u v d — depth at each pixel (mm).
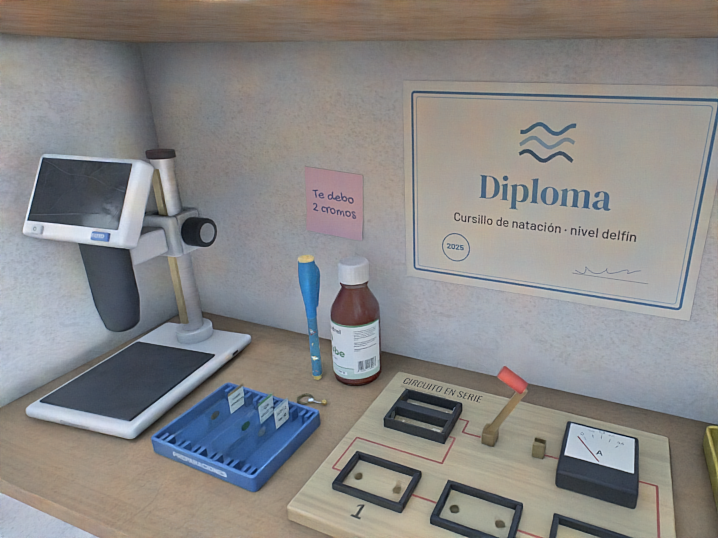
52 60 487
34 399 494
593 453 393
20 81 464
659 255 443
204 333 576
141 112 584
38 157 486
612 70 409
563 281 483
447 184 492
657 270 448
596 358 498
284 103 529
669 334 464
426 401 475
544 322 505
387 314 572
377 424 447
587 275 472
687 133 404
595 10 231
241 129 559
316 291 500
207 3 226
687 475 414
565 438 410
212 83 553
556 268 481
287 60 511
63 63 497
